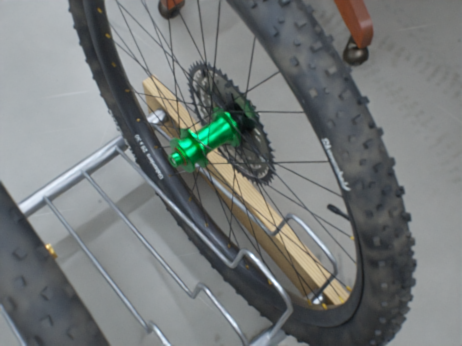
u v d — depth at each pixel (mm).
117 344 1343
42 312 633
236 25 1641
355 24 1502
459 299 1370
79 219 1448
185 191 1340
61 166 1498
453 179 1473
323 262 1403
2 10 1666
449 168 1483
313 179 1477
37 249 641
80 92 1572
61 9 1666
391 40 1616
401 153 1499
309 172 1484
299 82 726
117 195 1469
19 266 631
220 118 1054
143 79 1584
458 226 1430
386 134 1518
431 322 1352
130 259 1411
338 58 732
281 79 1579
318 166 1489
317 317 1072
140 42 1625
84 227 1441
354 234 825
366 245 791
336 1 1558
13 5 1672
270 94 1563
